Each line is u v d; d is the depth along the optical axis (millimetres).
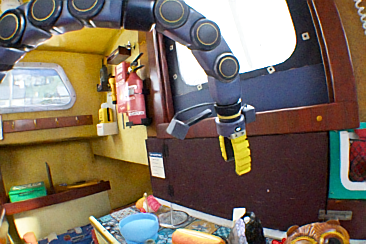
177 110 733
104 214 1242
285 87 441
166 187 742
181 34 223
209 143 571
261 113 440
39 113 874
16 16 153
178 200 694
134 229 434
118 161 1593
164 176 742
